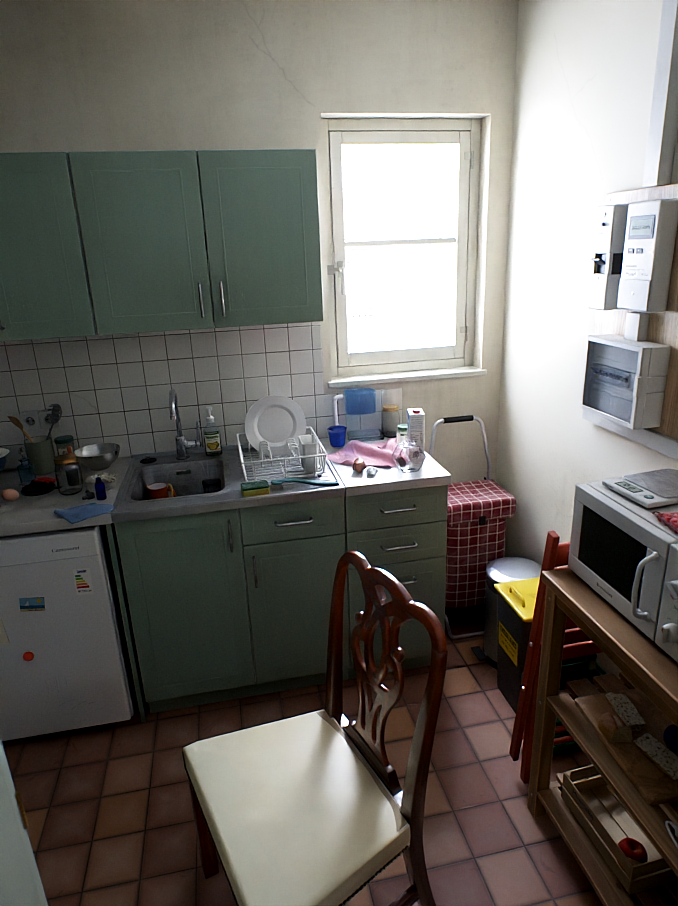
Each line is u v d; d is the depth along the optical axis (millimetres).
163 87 2154
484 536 2622
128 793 2000
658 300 1675
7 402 2367
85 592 2053
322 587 2259
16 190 1878
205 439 2495
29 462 2347
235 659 2279
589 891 1640
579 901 1616
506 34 2331
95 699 2189
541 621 1719
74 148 2156
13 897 708
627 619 1409
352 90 2282
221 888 1687
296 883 1232
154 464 2447
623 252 1819
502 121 2429
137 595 2116
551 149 2194
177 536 2078
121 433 2496
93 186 1917
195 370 2478
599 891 1528
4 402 2365
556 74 2116
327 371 2602
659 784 1395
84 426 2456
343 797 1421
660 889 1636
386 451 2367
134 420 2490
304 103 2263
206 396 2520
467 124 2490
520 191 2439
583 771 1776
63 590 2035
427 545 2296
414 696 2384
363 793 1437
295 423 2444
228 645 2254
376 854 1302
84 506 2035
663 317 1708
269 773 1485
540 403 2455
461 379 2741
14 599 2010
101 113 2140
